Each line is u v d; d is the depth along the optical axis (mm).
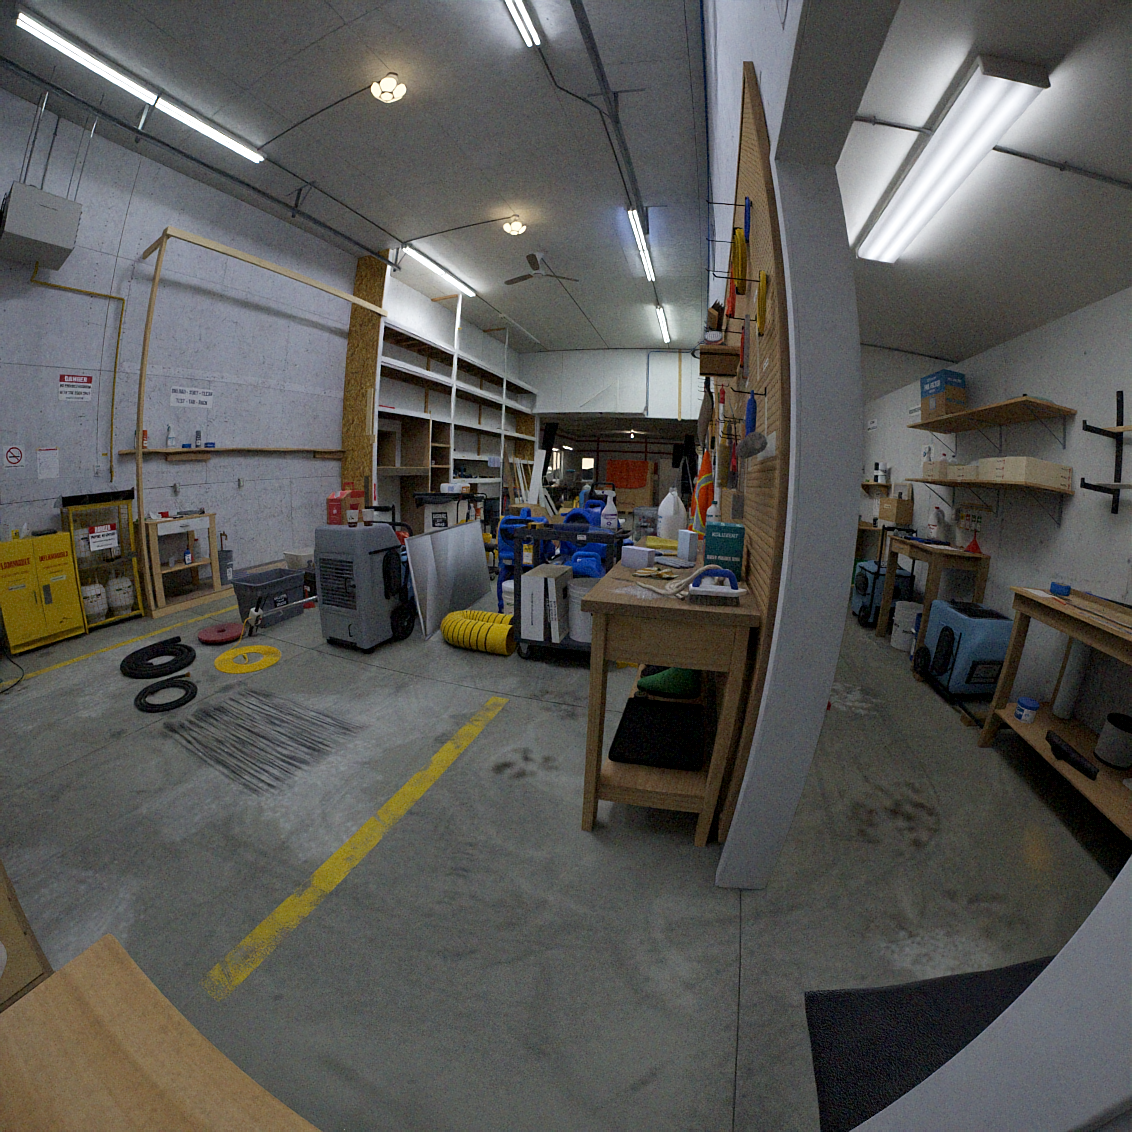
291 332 4932
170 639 2596
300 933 835
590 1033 669
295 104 2219
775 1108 428
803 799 1520
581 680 2709
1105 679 1135
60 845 741
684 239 5429
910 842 1147
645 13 1646
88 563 2519
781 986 739
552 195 4474
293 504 5563
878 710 2159
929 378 2711
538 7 1627
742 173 1227
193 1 975
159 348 3123
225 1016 517
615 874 1224
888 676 2592
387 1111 426
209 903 818
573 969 864
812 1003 662
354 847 1230
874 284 1844
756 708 1103
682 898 1106
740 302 1808
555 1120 452
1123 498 1085
